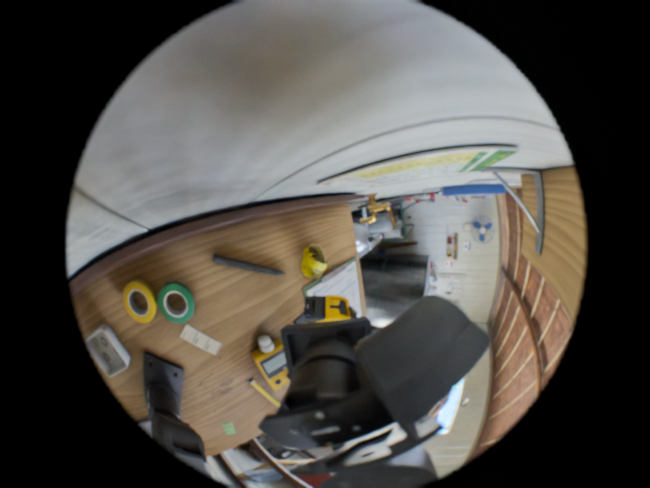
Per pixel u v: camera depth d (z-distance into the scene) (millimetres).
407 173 165
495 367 722
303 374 72
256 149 56
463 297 1967
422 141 71
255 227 244
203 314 166
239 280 219
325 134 58
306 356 97
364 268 1859
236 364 189
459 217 1779
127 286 65
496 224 1333
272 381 208
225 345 183
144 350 65
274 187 143
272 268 257
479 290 1720
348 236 457
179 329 129
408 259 1637
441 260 2165
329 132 57
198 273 168
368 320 146
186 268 154
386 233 1713
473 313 1830
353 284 469
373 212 583
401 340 61
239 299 216
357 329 155
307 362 92
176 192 57
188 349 131
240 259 222
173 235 106
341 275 421
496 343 1046
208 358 153
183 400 76
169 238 102
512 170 81
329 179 152
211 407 113
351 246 469
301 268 320
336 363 83
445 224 1986
